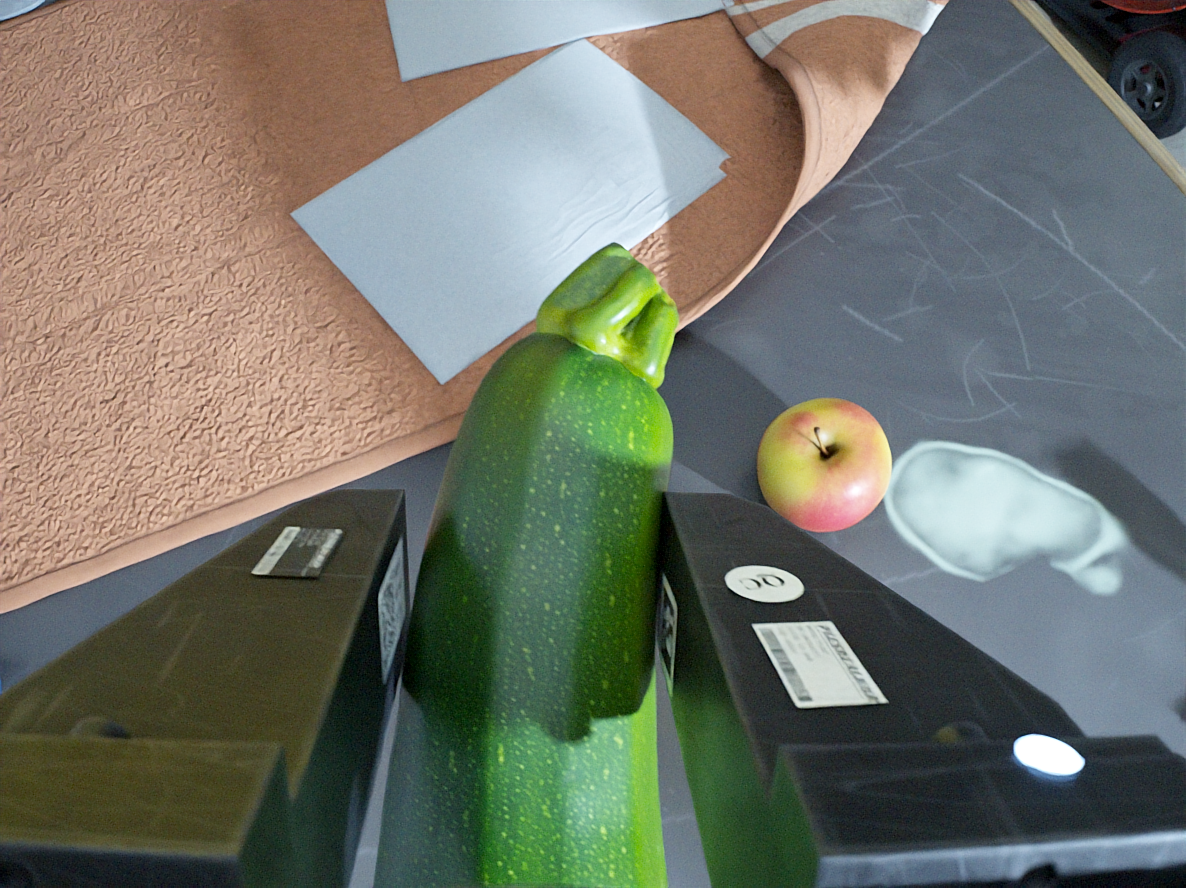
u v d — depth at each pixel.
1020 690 0.090
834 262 0.494
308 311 0.500
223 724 0.082
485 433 0.133
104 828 0.059
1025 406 0.448
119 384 0.490
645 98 0.551
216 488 0.456
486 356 0.478
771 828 0.072
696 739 0.108
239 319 0.500
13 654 0.428
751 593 0.109
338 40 0.599
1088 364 0.456
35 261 0.534
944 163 0.521
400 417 0.466
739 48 0.569
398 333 0.487
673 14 0.584
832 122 0.477
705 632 0.104
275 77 0.588
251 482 0.457
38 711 0.082
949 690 0.090
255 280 0.512
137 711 0.083
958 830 0.061
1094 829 0.061
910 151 0.526
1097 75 0.546
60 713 0.082
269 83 0.585
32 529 0.454
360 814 0.102
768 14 0.563
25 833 0.058
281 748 0.069
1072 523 0.420
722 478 0.443
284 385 0.481
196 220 0.536
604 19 0.586
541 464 0.127
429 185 0.532
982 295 0.479
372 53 0.591
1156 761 0.068
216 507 0.452
